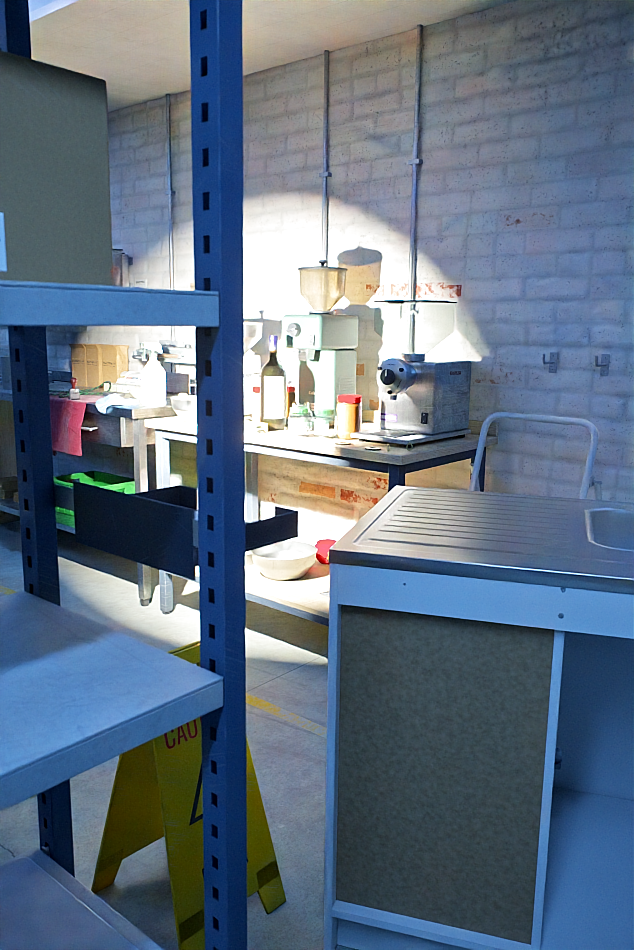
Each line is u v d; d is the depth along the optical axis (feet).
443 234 9.642
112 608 11.359
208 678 2.612
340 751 4.925
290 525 3.178
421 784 4.802
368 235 10.345
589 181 8.416
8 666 2.683
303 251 11.103
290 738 7.869
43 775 2.145
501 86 8.900
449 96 9.329
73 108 2.419
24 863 3.524
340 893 5.113
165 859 6.076
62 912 3.235
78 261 2.502
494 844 4.731
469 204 9.361
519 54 8.711
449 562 4.400
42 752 2.153
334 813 4.939
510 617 4.361
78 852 6.143
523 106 8.765
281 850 6.197
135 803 5.620
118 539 3.093
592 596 4.208
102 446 14.956
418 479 10.398
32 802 6.772
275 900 5.571
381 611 4.675
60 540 14.827
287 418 9.989
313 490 11.607
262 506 12.365
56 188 2.412
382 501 5.849
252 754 7.568
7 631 2.984
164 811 5.020
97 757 2.276
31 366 3.195
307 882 5.846
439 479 10.159
